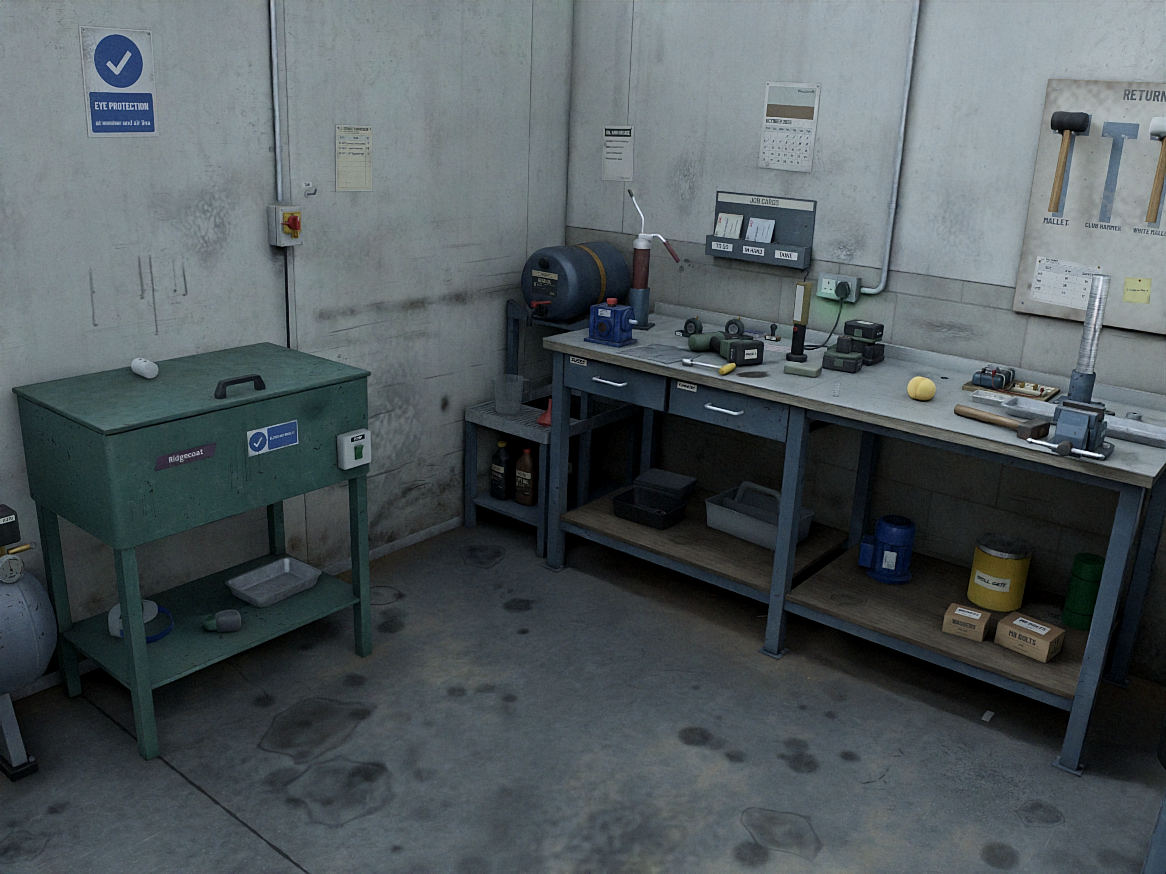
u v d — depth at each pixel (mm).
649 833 2485
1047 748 2879
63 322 2764
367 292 3589
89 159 2718
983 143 3212
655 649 3344
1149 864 1590
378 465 3817
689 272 4019
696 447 4184
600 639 3393
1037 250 3164
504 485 4163
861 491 3652
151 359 2998
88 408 2503
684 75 3836
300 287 3360
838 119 3497
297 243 3229
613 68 4029
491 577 3803
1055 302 3164
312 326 3435
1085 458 2560
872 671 3257
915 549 3671
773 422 3140
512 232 4104
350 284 3521
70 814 2442
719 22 3696
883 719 2998
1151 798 2667
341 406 2897
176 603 3055
